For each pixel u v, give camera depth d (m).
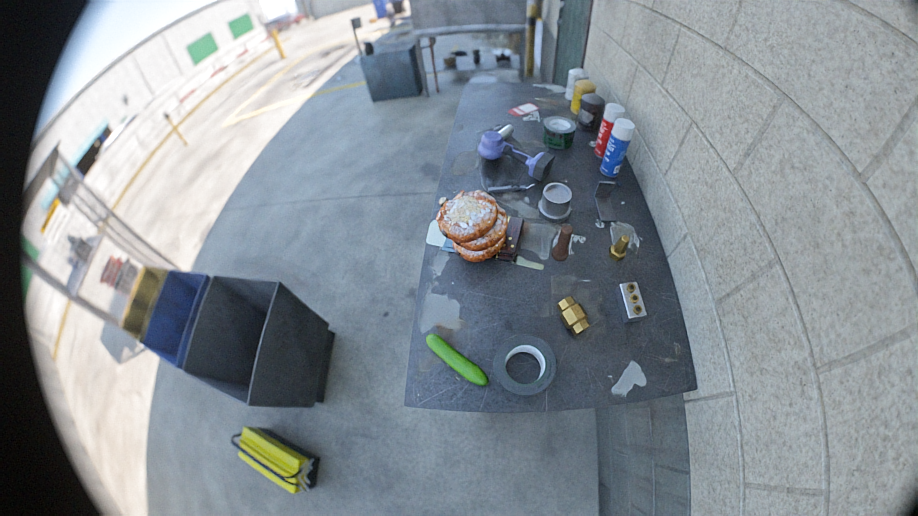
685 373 0.524
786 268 0.301
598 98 0.904
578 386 0.526
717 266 0.488
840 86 0.149
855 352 0.152
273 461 0.812
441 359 0.560
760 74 0.298
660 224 0.740
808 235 0.256
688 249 0.600
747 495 0.252
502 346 0.507
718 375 0.443
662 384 0.515
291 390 0.922
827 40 0.138
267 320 0.837
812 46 0.169
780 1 0.185
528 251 0.711
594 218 0.773
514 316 0.616
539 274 0.675
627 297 0.595
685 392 0.500
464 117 1.075
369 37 5.377
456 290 0.651
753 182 0.372
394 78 2.732
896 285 0.102
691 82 0.507
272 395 0.789
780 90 0.265
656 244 0.724
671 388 0.508
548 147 0.955
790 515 0.143
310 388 1.073
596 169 0.892
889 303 0.110
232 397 0.643
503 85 1.256
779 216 0.316
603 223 0.763
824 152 0.208
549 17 2.246
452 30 2.258
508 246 0.674
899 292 0.096
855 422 0.116
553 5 1.989
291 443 1.015
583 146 0.964
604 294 0.643
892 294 0.107
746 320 0.389
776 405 0.273
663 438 0.599
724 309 0.457
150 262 1.473
